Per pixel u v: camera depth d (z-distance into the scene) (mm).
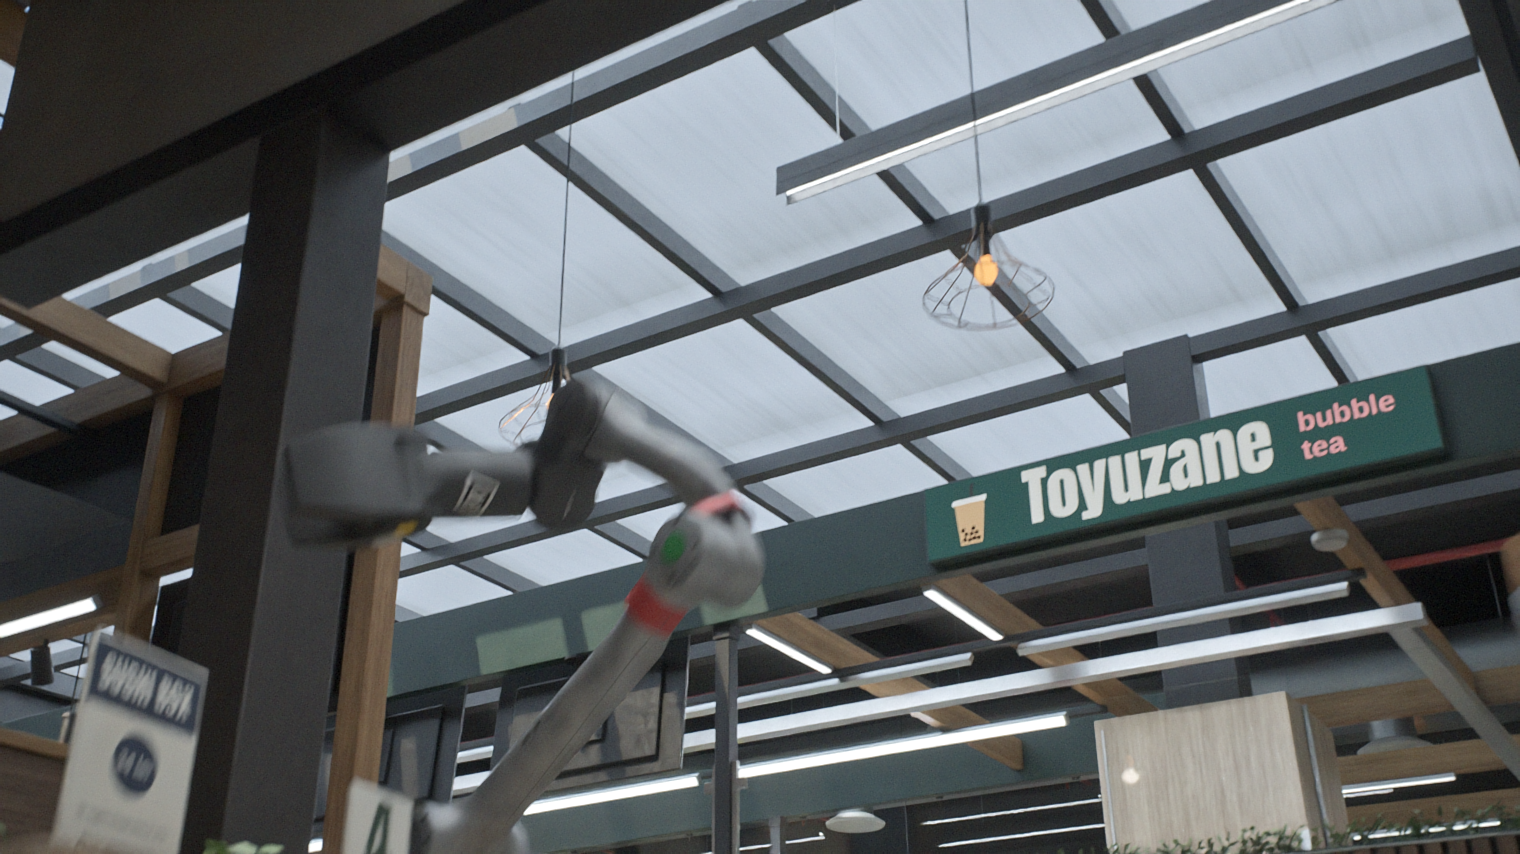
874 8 5855
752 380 8361
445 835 1367
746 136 6522
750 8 5608
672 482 1362
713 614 5902
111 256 3392
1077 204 6533
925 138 4967
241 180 3148
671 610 1303
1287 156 6657
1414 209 7001
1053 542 5253
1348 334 7947
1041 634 6087
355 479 1354
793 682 6614
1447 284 7099
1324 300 7379
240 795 2402
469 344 8029
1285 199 6928
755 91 6270
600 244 7225
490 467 1430
